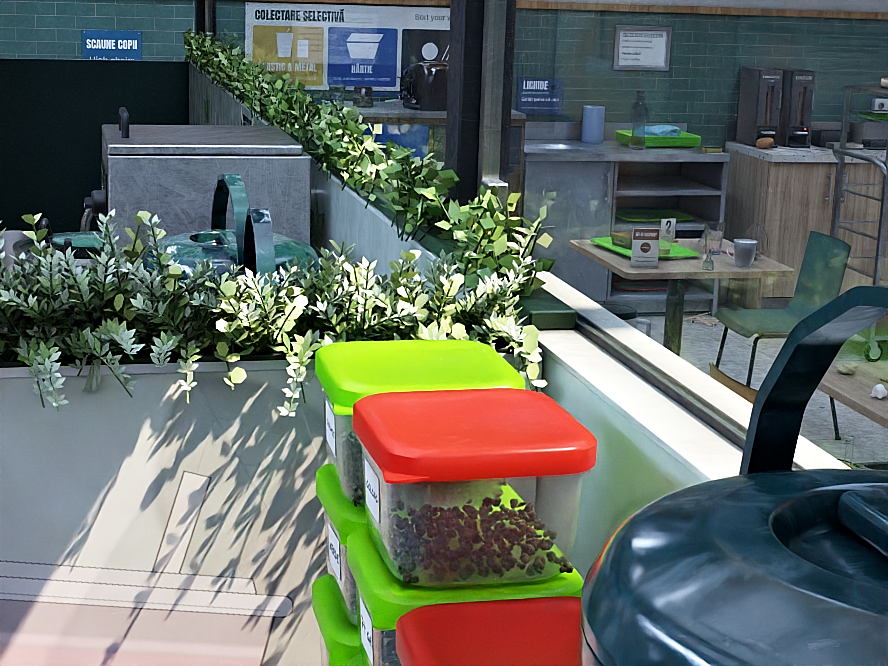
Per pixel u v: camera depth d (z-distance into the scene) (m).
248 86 3.166
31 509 1.247
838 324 0.571
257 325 1.248
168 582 1.291
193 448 1.269
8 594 1.259
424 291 1.334
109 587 1.279
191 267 1.926
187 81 4.805
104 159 2.371
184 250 1.956
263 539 1.302
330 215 2.355
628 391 1.186
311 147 2.520
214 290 1.264
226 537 1.294
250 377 1.266
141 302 1.197
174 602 1.296
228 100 3.709
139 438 1.255
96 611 1.281
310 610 1.328
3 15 7.759
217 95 3.959
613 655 0.489
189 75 4.774
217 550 1.295
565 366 1.268
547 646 0.864
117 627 1.289
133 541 1.275
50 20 7.820
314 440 1.293
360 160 2.111
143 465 1.262
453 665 0.836
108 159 2.231
